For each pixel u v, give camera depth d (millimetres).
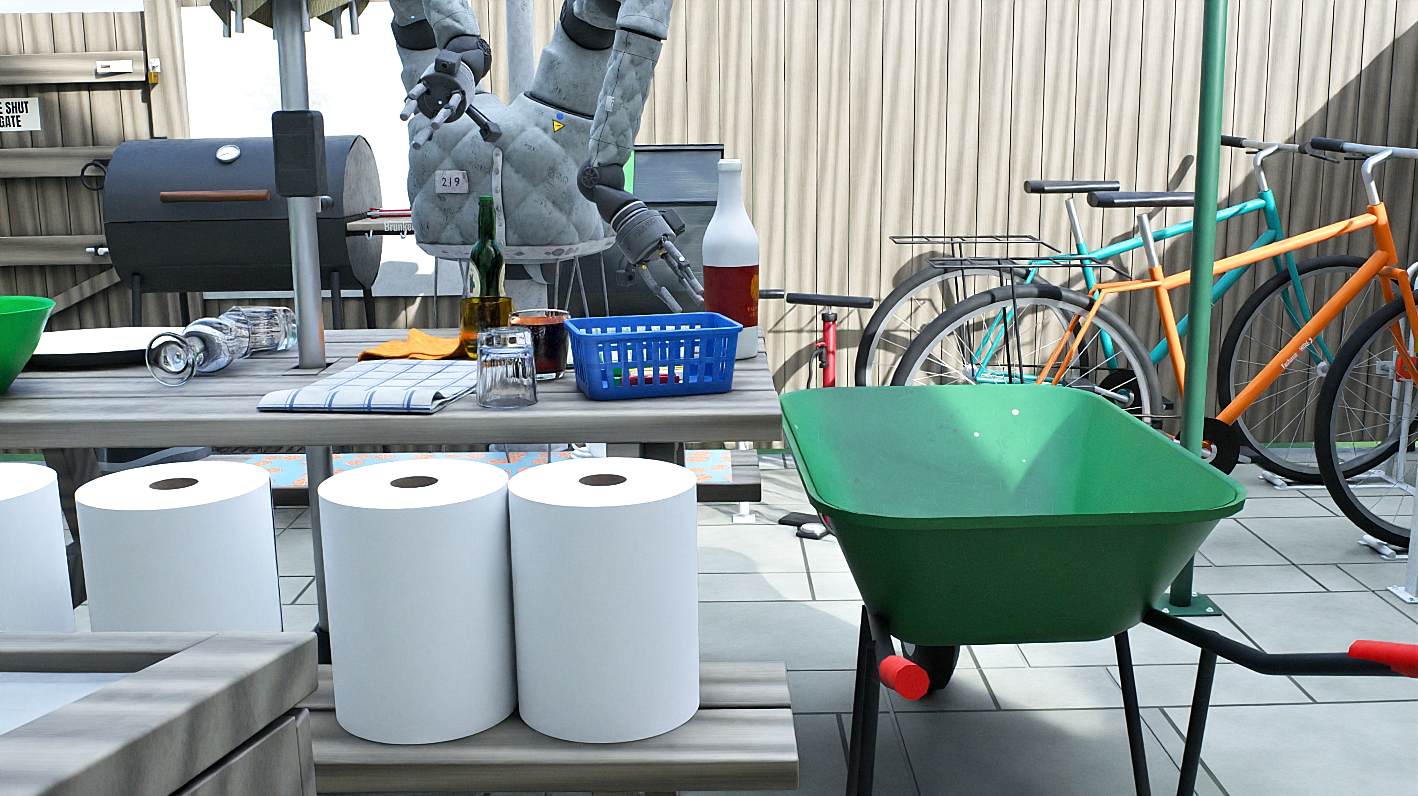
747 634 2842
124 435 1567
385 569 1326
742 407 1593
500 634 1403
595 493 1360
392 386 1716
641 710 1367
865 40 4044
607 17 2321
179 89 4016
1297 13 4028
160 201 3434
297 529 3616
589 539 1320
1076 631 1861
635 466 1467
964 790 2157
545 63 2430
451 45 2097
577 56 2426
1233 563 3253
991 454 2433
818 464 2382
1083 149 4113
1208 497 1872
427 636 1344
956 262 3794
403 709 1356
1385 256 3130
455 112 1958
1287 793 2121
